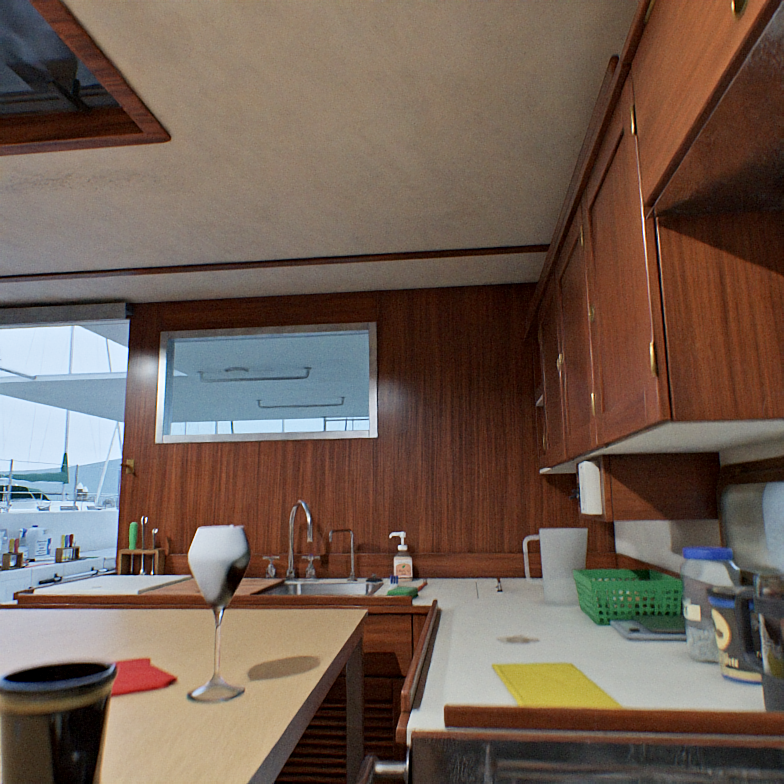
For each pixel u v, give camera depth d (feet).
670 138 2.438
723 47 1.934
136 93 4.375
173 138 4.917
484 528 7.825
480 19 3.743
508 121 4.754
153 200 5.912
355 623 4.541
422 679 3.291
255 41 3.898
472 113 4.650
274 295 8.649
